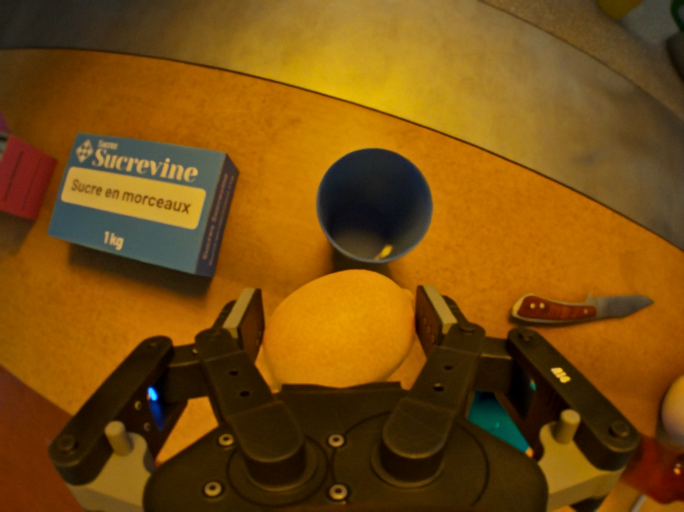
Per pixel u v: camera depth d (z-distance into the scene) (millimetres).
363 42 373
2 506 1015
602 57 401
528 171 373
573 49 397
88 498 59
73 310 325
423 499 59
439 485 62
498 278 360
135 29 357
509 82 382
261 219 348
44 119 339
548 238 368
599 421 71
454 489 60
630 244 376
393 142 364
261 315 154
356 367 136
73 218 282
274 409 71
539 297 346
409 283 353
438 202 362
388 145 363
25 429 1099
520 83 383
